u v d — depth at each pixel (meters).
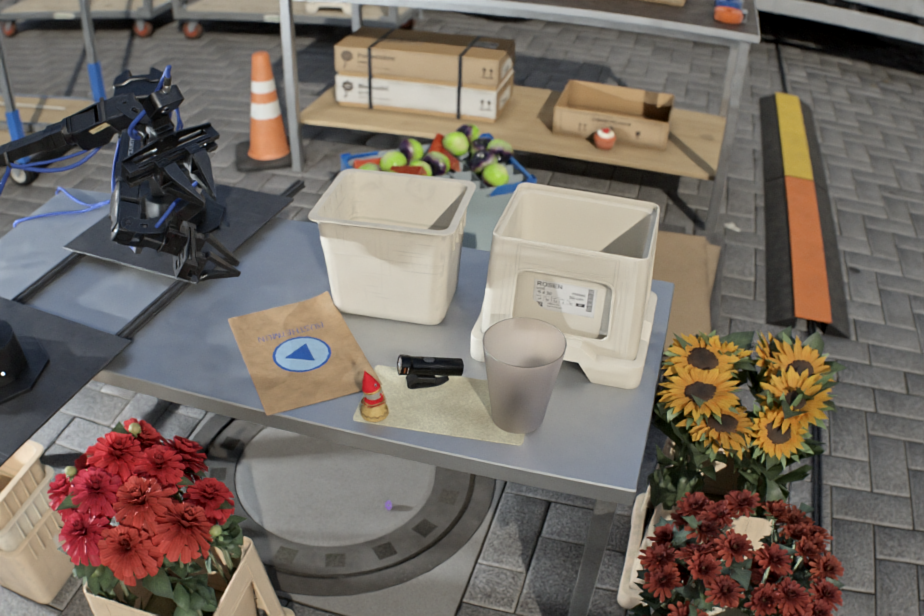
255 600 1.554
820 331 2.413
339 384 1.439
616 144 2.928
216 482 1.222
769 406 1.339
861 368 2.273
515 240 1.348
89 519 1.117
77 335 1.495
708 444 1.402
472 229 2.630
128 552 1.102
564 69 4.167
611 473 1.279
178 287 1.638
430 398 1.412
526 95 3.287
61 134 1.145
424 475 1.952
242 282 1.686
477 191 2.549
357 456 1.998
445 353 1.513
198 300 1.635
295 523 1.824
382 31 3.162
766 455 1.338
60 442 1.994
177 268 1.366
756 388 1.509
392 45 3.016
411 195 1.602
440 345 1.531
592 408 1.399
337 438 1.370
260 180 3.134
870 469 1.952
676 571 1.115
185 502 1.199
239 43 4.528
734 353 1.452
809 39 4.930
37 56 4.549
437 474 1.954
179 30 4.794
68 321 1.530
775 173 3.212
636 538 1.702
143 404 2.122
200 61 4.291
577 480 1.270
